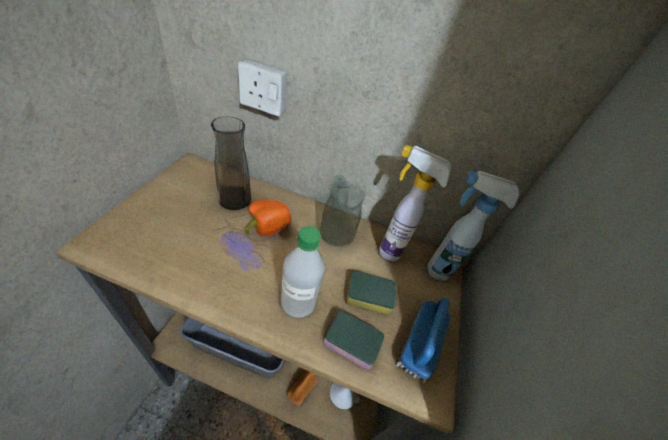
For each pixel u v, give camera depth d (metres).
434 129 0.603
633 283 0.304
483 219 0.570
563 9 0.433
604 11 0.420
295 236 0.720
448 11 0.477
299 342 0.553
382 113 0.618
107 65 0.585
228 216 0.727
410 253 0.743
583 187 0.437
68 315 0.705
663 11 0.402
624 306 0.305
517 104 0.527
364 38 0.541
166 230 0.671
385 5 0.500
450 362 0.574
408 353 0.531
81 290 0.714
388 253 0.697
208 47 0.653
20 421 0.685
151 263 0.611
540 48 0.469
